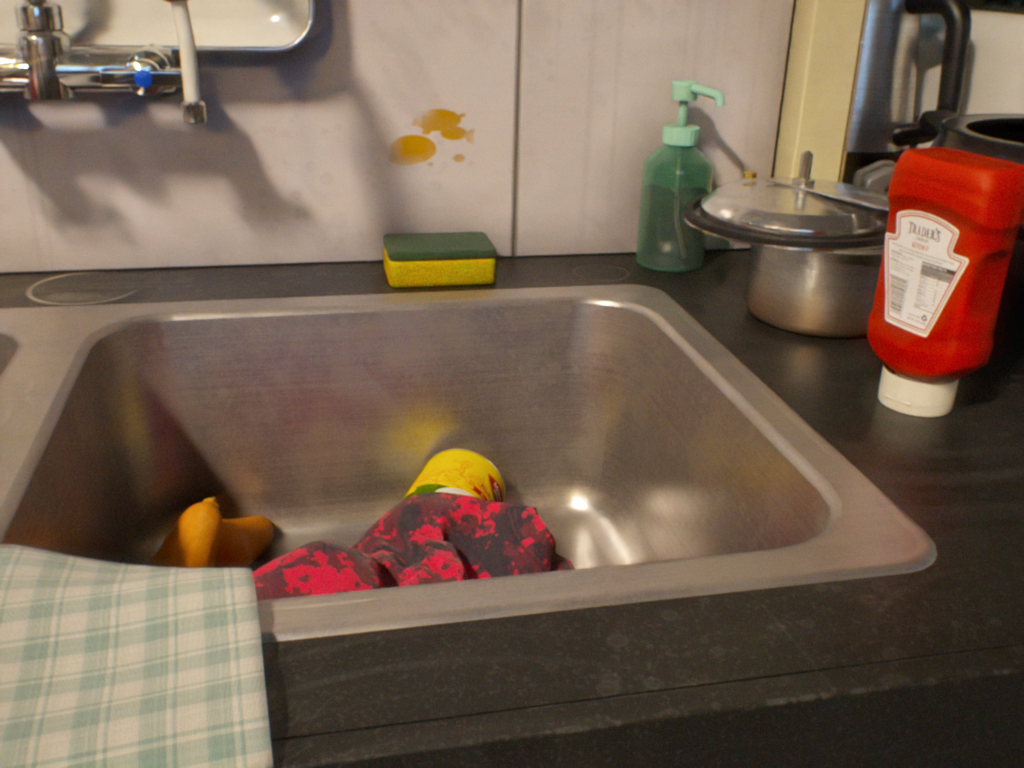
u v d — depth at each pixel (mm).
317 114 889
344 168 913
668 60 937
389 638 440
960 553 517
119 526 758
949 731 439
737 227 784
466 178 940
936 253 627
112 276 889
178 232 904
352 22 865
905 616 466
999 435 647
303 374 839
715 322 828
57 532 599
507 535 760
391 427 871
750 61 955
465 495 797
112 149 865
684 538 766
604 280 923
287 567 629
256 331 818
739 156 990
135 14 811
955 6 1002
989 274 621
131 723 374
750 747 417
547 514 915
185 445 835
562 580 480
